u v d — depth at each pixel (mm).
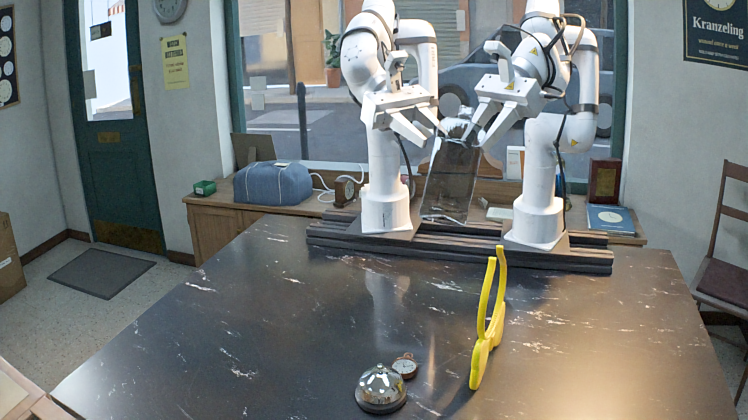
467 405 722
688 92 1796
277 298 1051
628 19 1904
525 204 1128
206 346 885
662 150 1922
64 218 3465
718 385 640
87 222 3364
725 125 1763
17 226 2955
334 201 2319
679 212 1969
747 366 1380
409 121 953
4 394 537
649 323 853
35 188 3131
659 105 1869
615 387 706
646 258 1104
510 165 2163
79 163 3231
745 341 1842
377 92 914
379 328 936
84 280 2838
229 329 941
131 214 3174
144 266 3036
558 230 1121
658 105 1871
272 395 762
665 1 1713
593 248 1159
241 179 2324
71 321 2384
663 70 1814
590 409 671
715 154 1822
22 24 2776
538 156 1069
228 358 853
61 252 3255
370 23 968
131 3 2636
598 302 952
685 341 776
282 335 923
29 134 3024
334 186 2241
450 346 870
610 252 1066
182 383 779
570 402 695
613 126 2106
